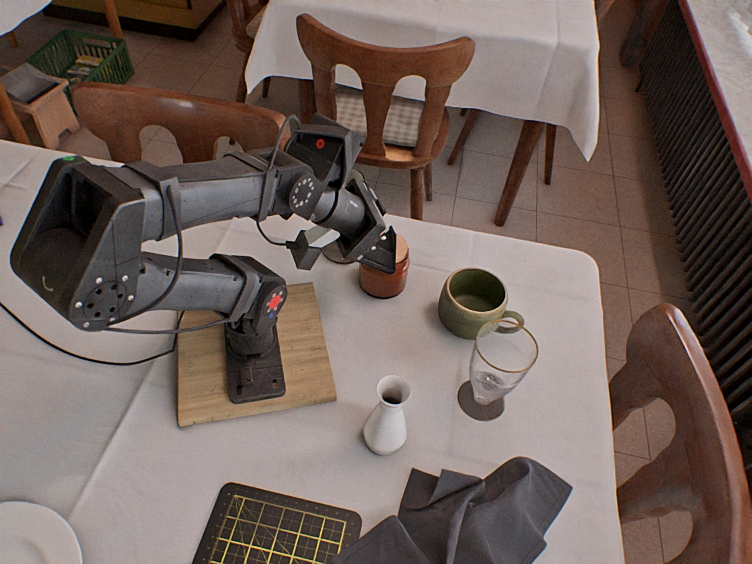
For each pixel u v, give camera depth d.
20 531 0.615
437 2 1.605
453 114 2.598
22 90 2.108
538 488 0.698
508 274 0.933
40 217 0.449
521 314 0.879
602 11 1.787
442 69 1.358
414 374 0.795
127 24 2.879
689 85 2.059
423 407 0.762
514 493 0.661
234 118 1.117
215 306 0.620
